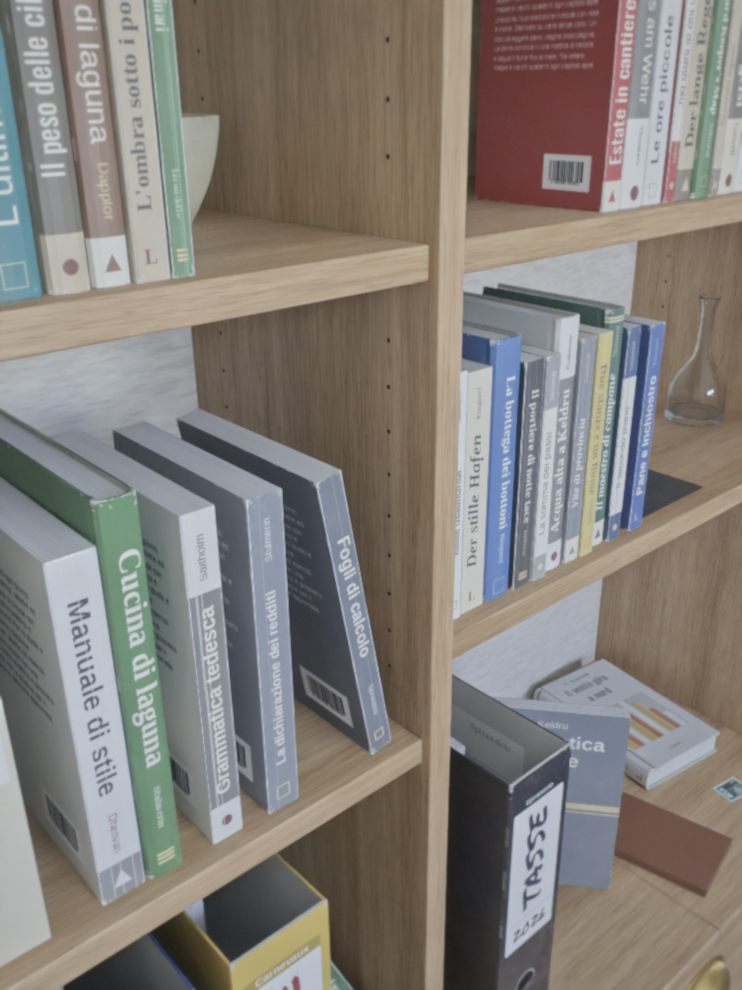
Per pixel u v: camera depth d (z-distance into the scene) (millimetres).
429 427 607
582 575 796
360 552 705
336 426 683
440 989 834
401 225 574
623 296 1220
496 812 764
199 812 619
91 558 490
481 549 717
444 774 732
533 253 626
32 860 523
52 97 403
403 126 550
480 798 775
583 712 962
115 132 432
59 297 429
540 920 853
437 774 725
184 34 689
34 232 427
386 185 574
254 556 559
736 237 1103
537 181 722
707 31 704
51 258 425
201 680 564
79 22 402
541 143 709
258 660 589
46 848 613
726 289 1130
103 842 554
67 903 572
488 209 710
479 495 695
